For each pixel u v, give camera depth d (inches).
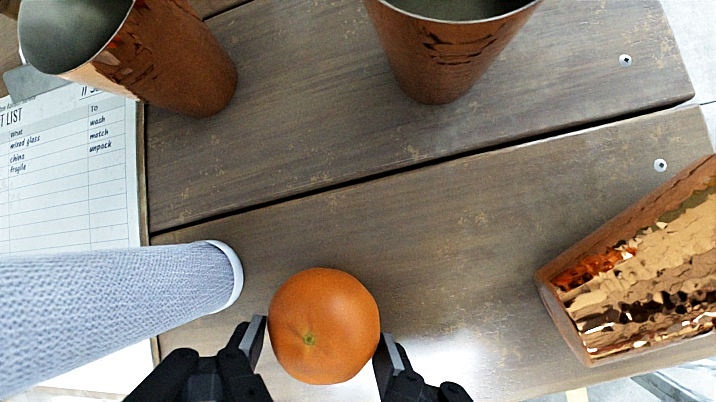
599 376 6.58
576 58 7.02
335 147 8.00
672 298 4.30
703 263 4.15
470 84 6.34
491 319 7.12
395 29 4.28
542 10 7.22
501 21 3.57
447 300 7.33
